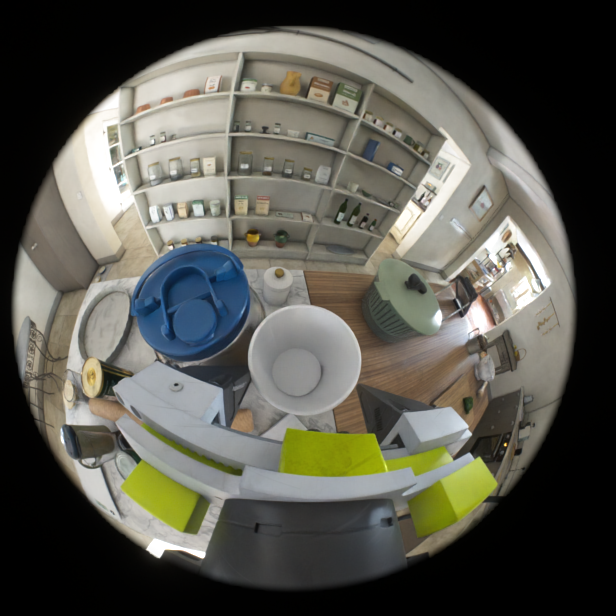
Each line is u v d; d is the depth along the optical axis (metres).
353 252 1.918
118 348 0.247
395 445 0.053
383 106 0.473
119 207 1.566
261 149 0.861
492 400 1.222
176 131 0.507
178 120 0.431
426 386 0.390
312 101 0.461
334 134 0.782
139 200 0.790
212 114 0.498
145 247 1.493
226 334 0.114
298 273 0.498
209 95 0.300
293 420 0.283
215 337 0.109
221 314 0.116
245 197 1.138
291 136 0.723
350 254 1.909
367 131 0.725
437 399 0.351
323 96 0.437
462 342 0.544
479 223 1.418
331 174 1.077
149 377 0.051
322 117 0.649
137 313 0.093
